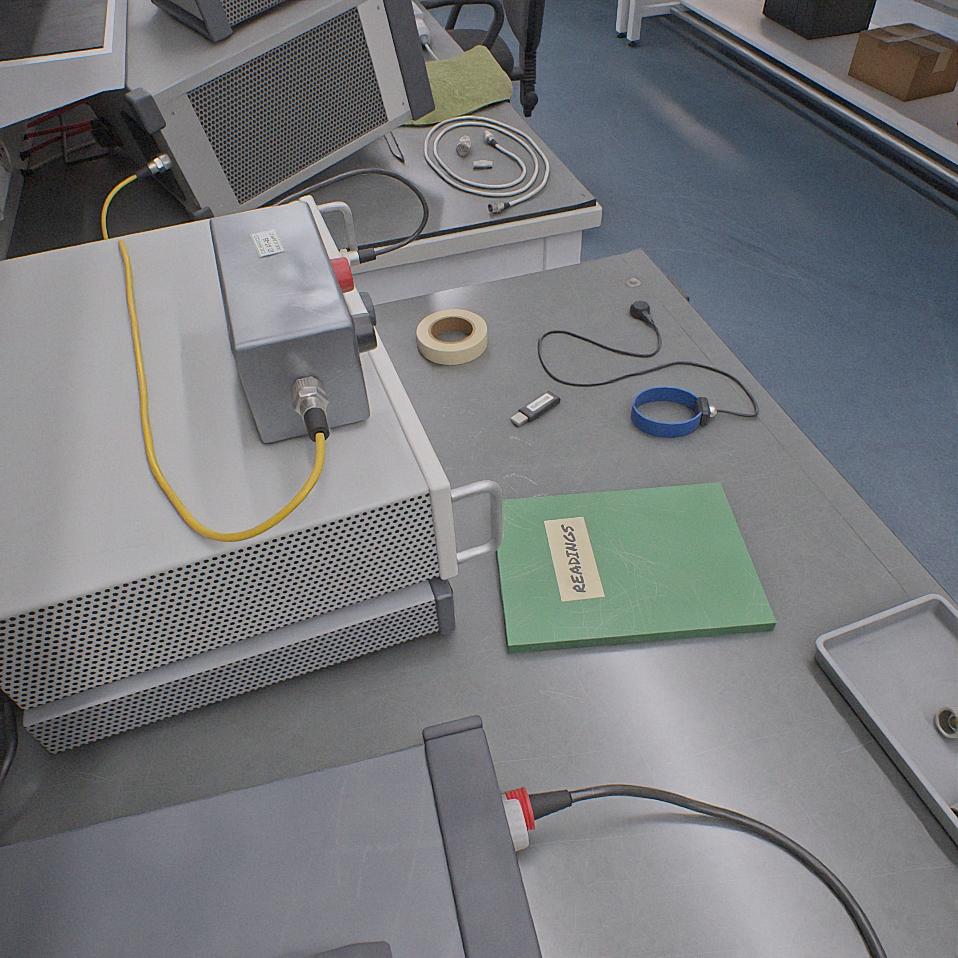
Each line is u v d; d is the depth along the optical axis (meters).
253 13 0.957
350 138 1.092
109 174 1.203
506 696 0.570
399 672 0.586
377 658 0.595
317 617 0.552
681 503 0.678
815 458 0.726
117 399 0.558
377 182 1.152
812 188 2.850
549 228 1.089
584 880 0.482
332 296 0.485
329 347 0.472
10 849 0.400
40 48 0.831
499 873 0.378
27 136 1.229
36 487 0.499
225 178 1.009
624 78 3.666
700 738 0.542
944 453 1.893
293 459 0.508
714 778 0.523
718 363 0.829
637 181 2.937
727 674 0.576
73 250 0.708
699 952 0.453
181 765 0.542
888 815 0.502
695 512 0.670
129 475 0.503
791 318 2.298
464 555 0.547
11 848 0.400
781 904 0.469
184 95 0.920
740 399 0.788
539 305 0.916
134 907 0.379
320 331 0.463
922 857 0.484
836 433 1.954
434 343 0.840
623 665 0.584
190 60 0.940
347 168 1.188
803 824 0.500
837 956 0.449
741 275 2.467
